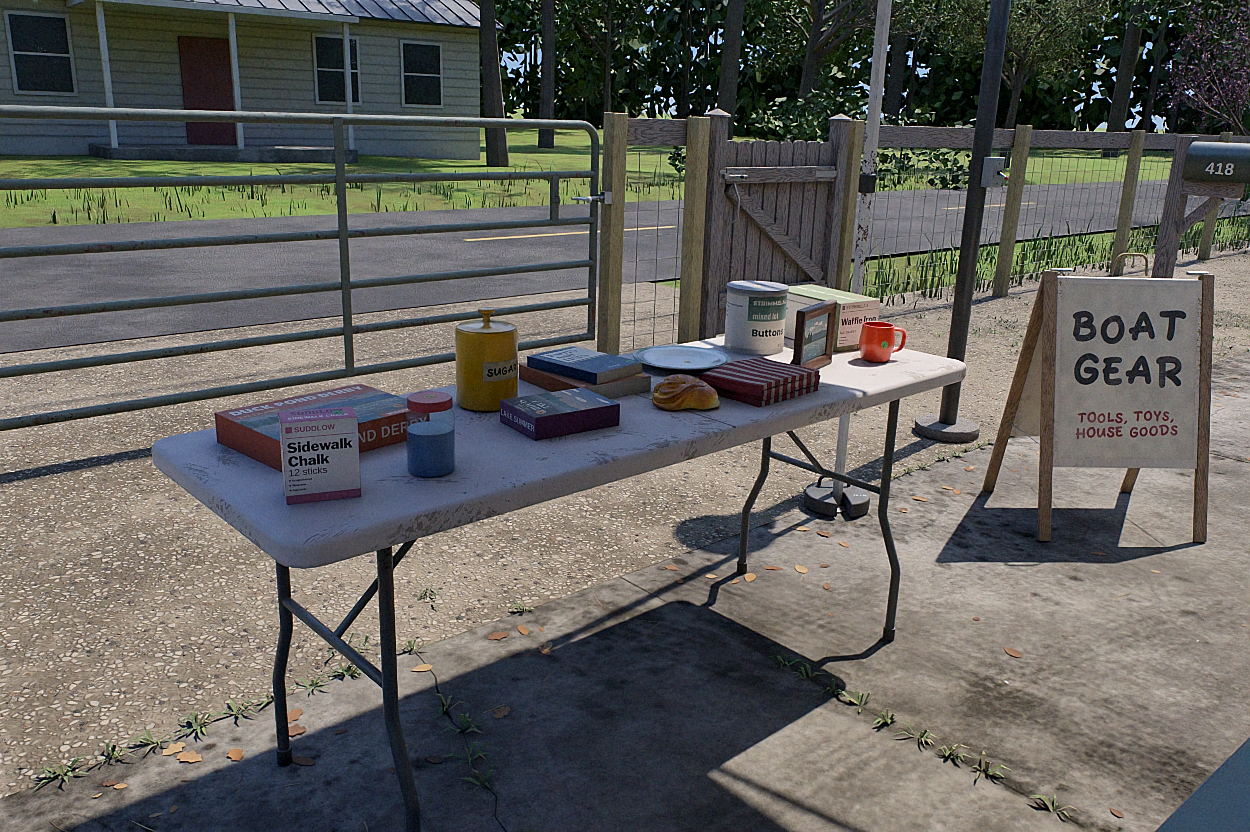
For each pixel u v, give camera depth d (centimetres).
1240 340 671.2
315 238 418.5
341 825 192.0
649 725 226.6
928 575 306.5
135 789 200.1
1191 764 219.3
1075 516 357.0
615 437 188.4
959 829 196.6
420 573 296.9
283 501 152.9
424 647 256.1
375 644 256.6
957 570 310.6
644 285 806.9
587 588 293.3
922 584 300.4
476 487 161.2
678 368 232.1
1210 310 335.1
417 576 295.0
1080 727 231.5
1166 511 364.6
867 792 206.5
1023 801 205.4
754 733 225.0
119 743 214.4
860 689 243.8
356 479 154.7
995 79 402.0
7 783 200.9
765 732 225.5
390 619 161.8
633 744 219.6
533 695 236.7
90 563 296.0
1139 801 206.7
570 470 170.5
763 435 203.5
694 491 368.9
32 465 372.4
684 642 262.8
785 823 196.6
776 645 262.8
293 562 139.9
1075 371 332.8
